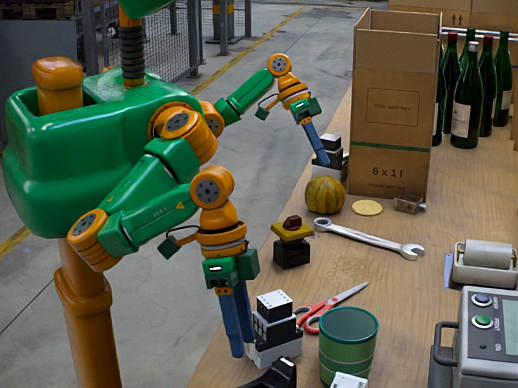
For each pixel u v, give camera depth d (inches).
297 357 42.51
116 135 41.36
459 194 64.76
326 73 227.42
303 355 42.69
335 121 84.77
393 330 44.95
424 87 58.57
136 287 107.12
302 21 316.63
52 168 39.89
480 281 49.34
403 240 56.48
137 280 109.04
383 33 57.60
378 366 41.50
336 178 67.23
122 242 35.73
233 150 161.95
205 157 41.13
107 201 38.56
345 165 67.63
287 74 56.21
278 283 50.61
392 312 46.90
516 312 35.42
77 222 38.13
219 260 34.41
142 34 44.47
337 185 60.31
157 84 44.65
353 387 34.83
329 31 294.43
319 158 55.74
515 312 35.42
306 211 61.67
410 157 61.60
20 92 45.27
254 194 139.16
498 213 60.88
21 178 41.60
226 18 248.27
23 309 100.80
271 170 150.62
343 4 365.60
